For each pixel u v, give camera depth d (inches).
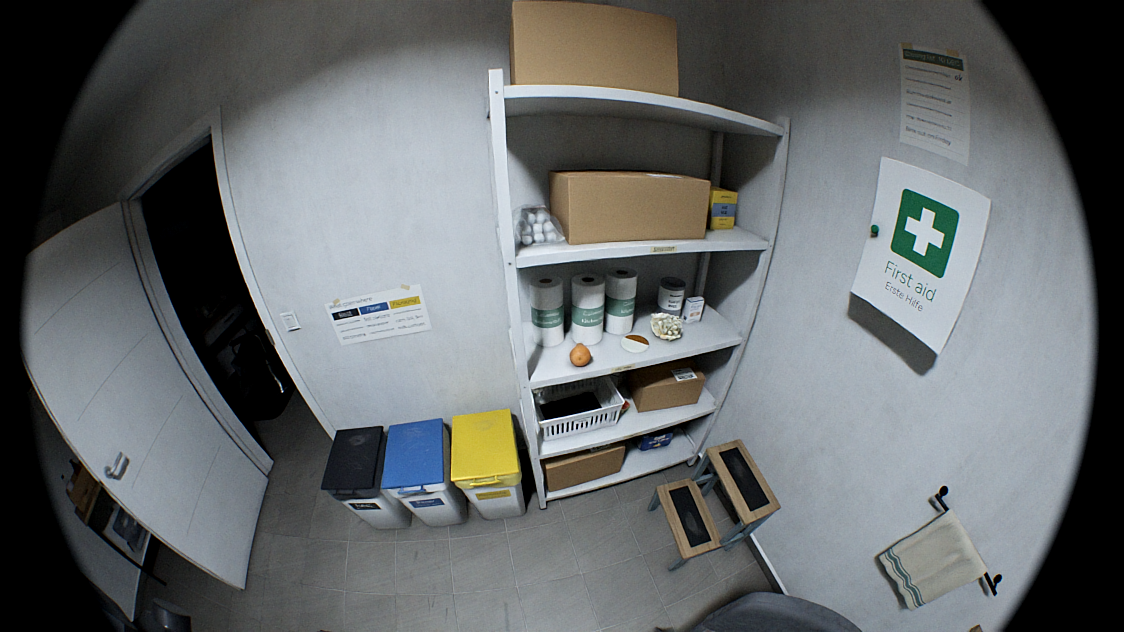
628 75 21.72
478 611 37.43
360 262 37.63
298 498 50.98
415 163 33.05
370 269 38.60
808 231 29.77
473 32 25.24
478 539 50.09
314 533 44.59
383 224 35.98
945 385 13.24
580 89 21.16
